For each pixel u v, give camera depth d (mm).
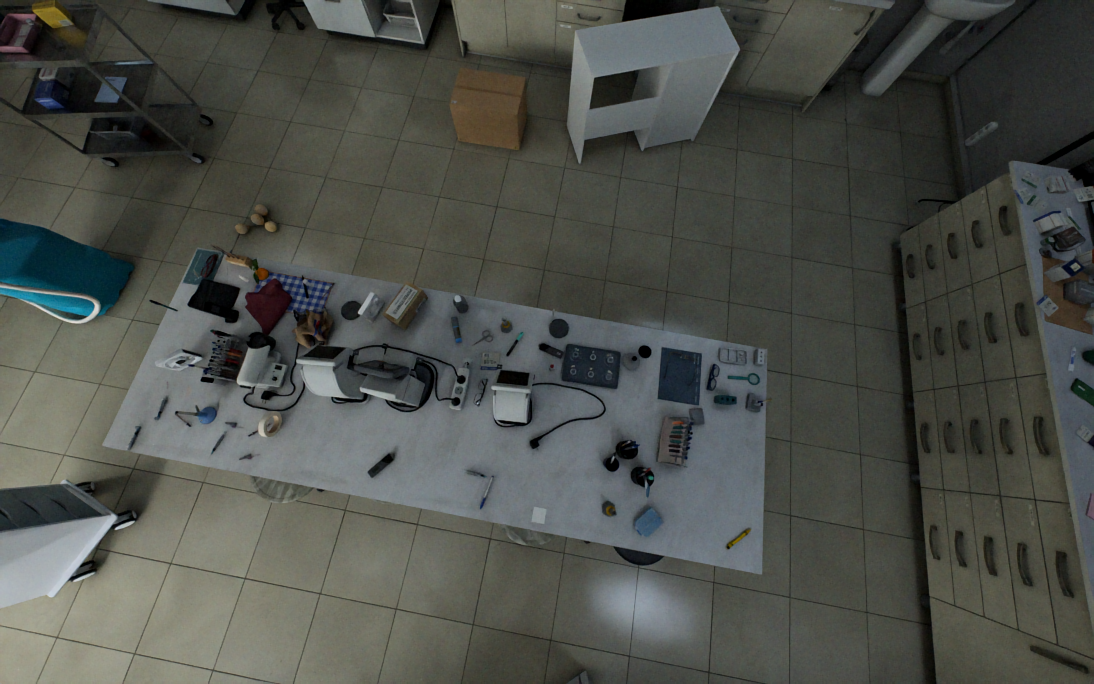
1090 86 2402
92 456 2439
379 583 2282
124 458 2440
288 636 2200
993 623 1921
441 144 3144
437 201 2999
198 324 1906
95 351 2620
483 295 2794
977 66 3157
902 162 3197
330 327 1884
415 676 2162
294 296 1956
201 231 2883
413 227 2932
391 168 3071
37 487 2124
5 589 1906
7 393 2532
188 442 1755
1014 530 1904
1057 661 1652
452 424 1802
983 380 2159
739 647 2234
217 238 2870
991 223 2266
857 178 3143
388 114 3215
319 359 1507
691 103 2819
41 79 2615
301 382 1840
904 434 2588
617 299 2808
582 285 2832
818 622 2278
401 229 2925
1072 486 1711
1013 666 1817
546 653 2205
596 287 2830
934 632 2177
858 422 2604
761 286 2862
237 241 2868
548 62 3371
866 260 2940
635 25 2505
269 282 1965
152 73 2633
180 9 3471
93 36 2277
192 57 3334
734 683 2186
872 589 2331
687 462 1779
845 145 3231
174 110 2994
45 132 3091
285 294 1942
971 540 2078
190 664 2154
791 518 2430
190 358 1860
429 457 1760
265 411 1800
